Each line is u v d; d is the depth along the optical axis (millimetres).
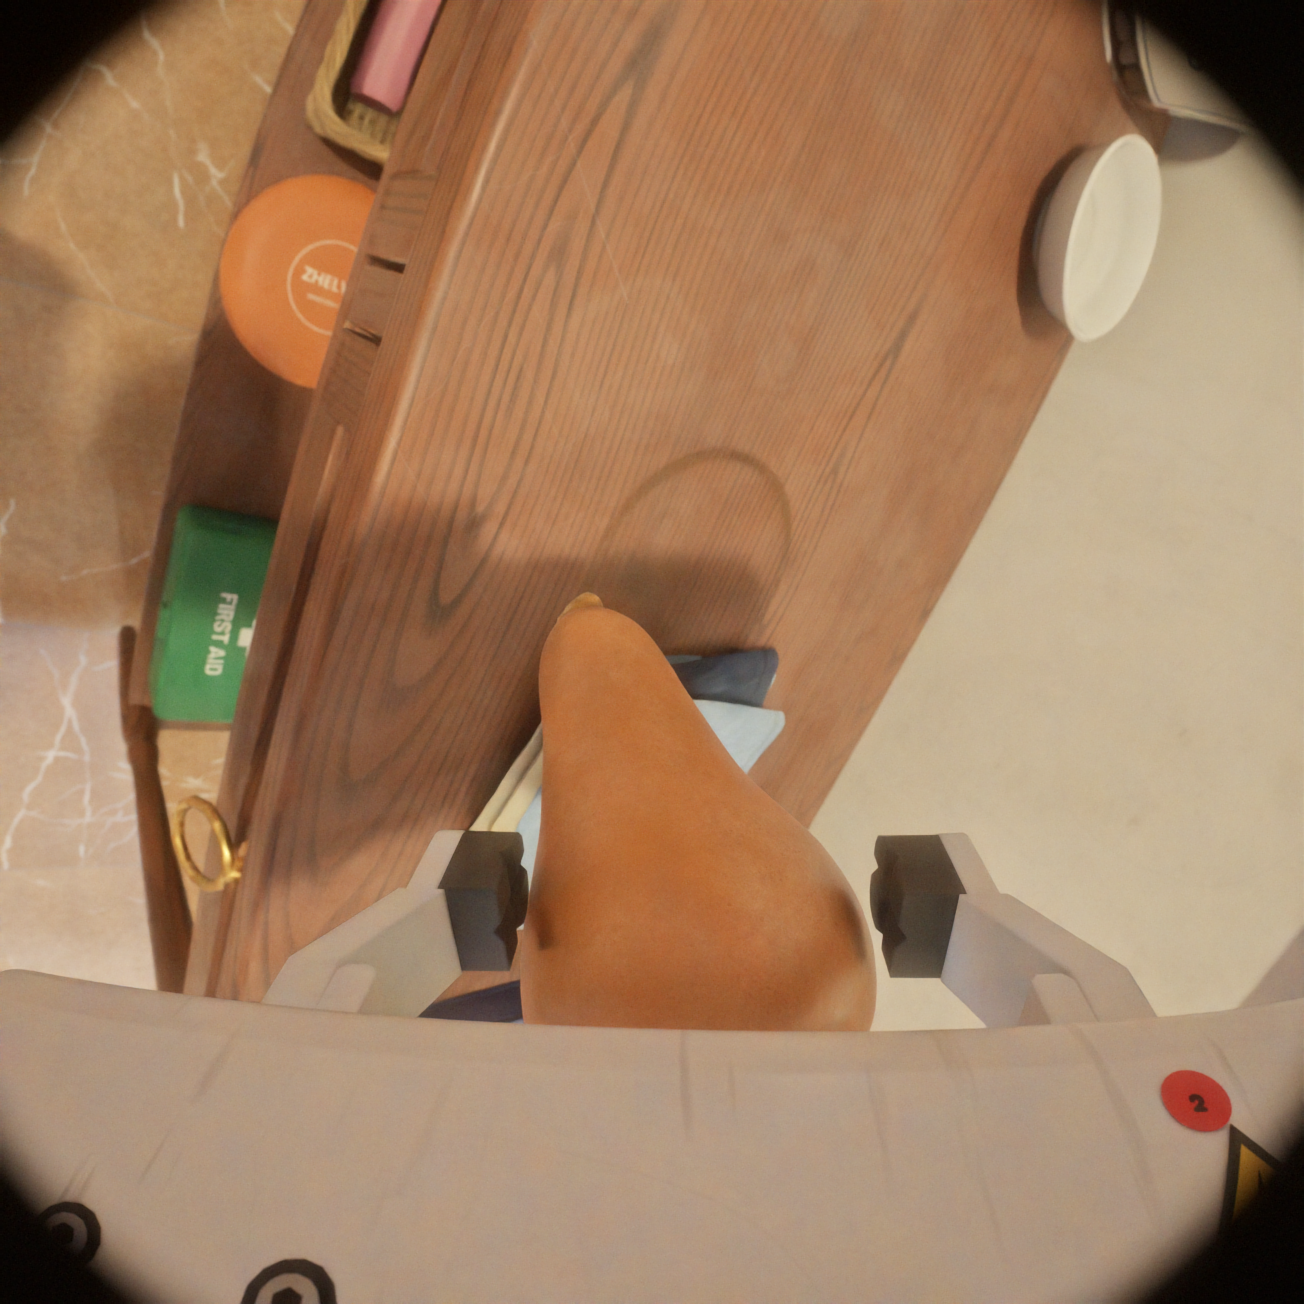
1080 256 309
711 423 240
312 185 583
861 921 119
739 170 198
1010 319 310
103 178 634
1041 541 380
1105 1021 72
